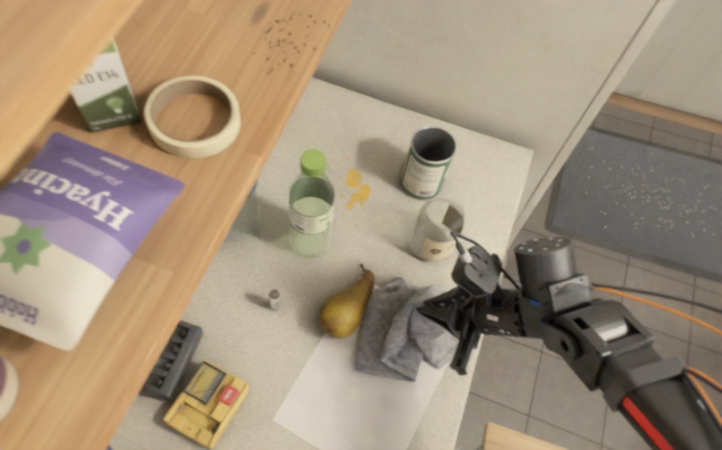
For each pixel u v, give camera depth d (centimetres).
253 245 99.5
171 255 56.9
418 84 112.4
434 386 90.7
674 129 237.0
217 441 84.3
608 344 62.0
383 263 99.7
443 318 79.4
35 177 52.2
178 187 56.4
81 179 52.7
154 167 61.4
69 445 48.7
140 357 52.2
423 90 113.2
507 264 204.1
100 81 57.6
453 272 72.4
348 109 114.6
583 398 184.6
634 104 241.3
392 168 109.0
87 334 52.9
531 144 115.1
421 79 111.2
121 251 51.8
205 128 64.1
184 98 65.8
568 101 104.2
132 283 55.3
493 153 112.2
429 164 97.3
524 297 71.9
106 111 60.9
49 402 50.1
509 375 186.1
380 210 104.6
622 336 63.8
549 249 69.2
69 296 49.0
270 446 85.0
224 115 65.2
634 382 59.0
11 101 26.8
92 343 52.5
